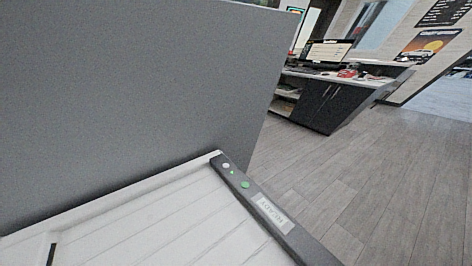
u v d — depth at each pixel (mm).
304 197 1085
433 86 3924
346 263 759
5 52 105
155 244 212
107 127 185
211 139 343
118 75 152
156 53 156
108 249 207
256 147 1606
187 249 207
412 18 2066
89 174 223
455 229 899
